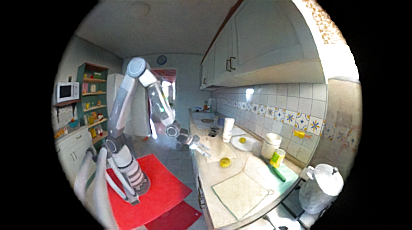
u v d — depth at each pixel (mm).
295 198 112
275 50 242
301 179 187
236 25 471
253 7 224
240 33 444
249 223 98
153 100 274
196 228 331
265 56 301
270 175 306
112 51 947
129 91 231
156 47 1528
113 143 214
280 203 131
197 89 2346
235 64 576
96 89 823
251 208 155
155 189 333
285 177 255
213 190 265
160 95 277
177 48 1746
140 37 968
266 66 310
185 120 2440
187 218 450
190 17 758
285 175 268
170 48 1702
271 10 140
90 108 593
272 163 368
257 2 172
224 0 419
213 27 1006
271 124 600
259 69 361
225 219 134
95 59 545
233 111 1245
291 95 413
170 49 1754
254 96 813
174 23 850
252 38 350
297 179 209
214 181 323
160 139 2234
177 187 393
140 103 2035
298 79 300
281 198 156
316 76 161
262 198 186
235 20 459
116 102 214
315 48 69
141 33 864
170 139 2321
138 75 226
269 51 275
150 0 264
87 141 405
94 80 610
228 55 681
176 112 2335
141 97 2012
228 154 534
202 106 2473
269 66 293
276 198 173
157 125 3266
